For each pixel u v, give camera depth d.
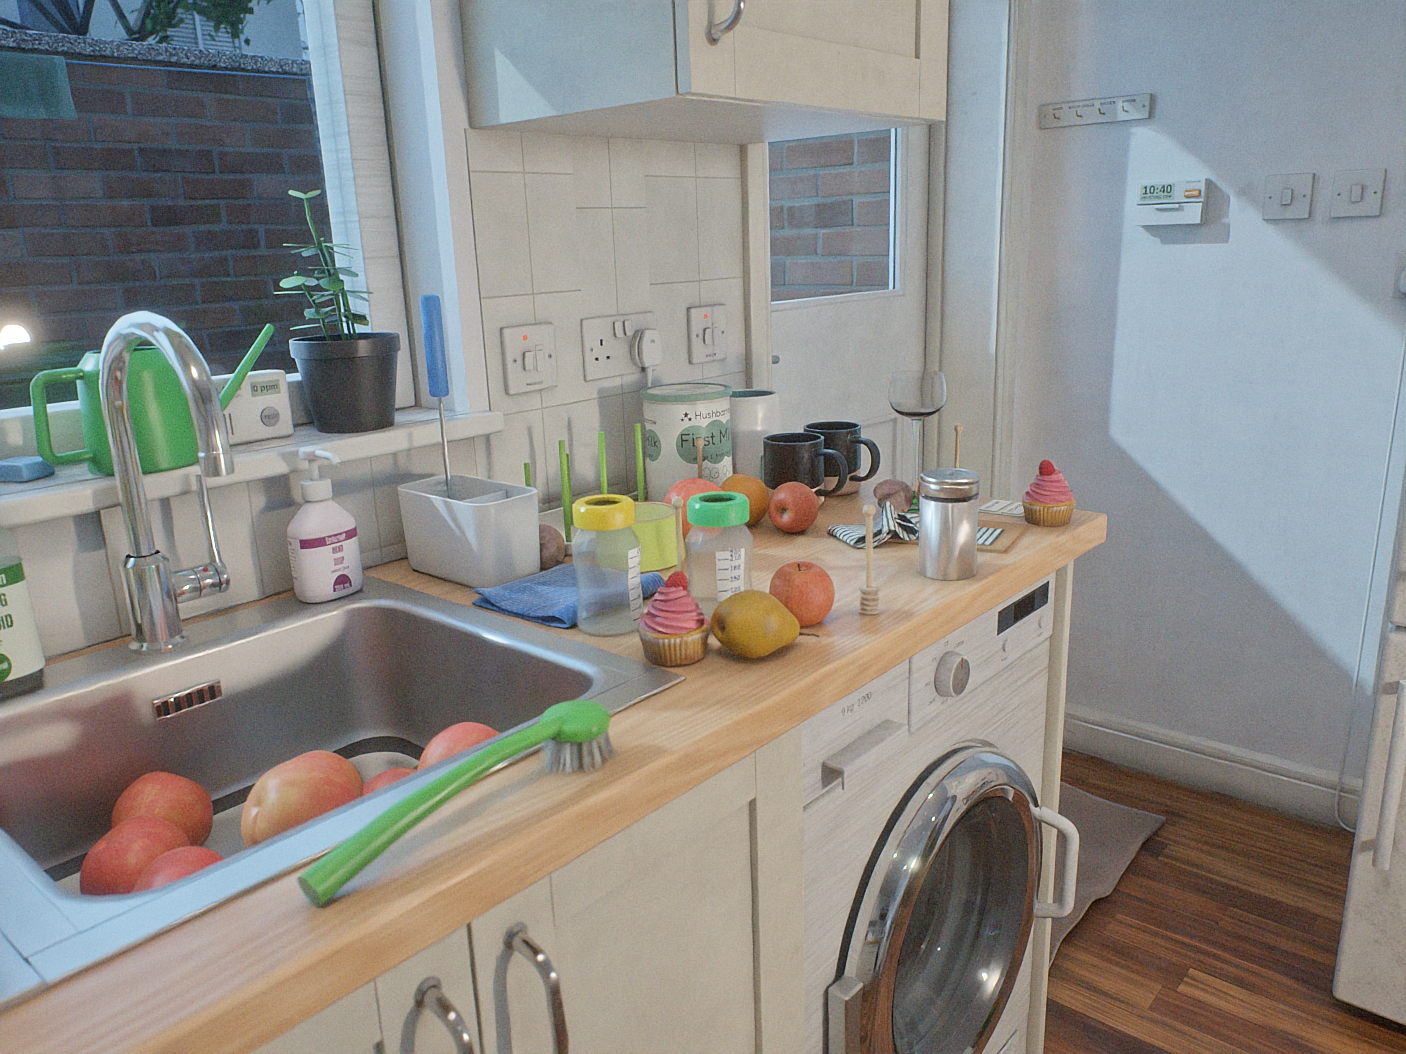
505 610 1.095
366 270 1.331
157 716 0.990
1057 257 2.429
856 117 1.321
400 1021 0.675
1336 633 2.220
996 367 2.436
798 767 0.985
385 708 1.160
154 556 0.998
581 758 0.768
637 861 0.829
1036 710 1.453
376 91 1.304
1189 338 2.280
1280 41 2.050
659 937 0.878
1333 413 2.133
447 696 1.093
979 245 2.391
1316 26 2.006
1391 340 2.040
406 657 1.132
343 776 0.816
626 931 0.844
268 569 1.172
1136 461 2.415
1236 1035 1.713
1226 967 1.869
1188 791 2.450
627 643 1.000
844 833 1.105
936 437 2.561
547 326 1.406
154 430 1.034
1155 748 2.520
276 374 1.196
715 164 1.617
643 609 1.042
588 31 1.124
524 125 1.271
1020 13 2.243
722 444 1.447
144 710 0.987
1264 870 2.143
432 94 1.254
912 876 1.142
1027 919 1.422
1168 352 2.315
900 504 1.395
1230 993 1.806
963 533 1.130
